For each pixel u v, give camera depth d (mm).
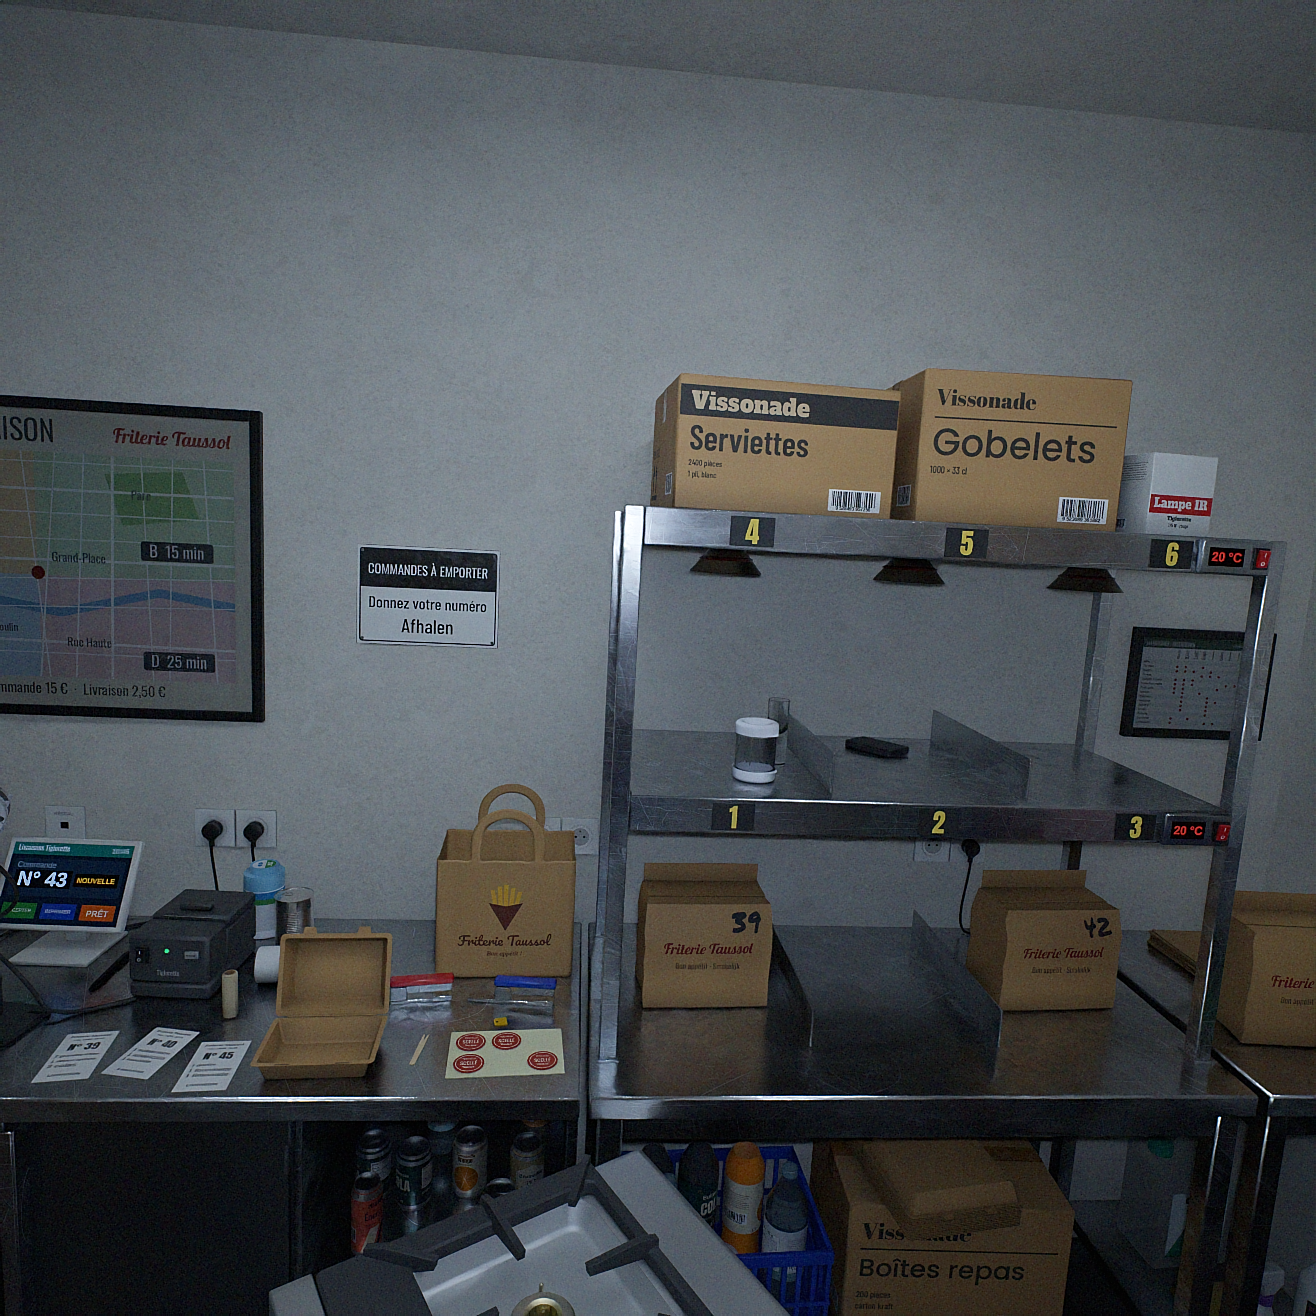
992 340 1863
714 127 1759
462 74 1709
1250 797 2061
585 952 1983
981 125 1800
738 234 1792
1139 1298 1869
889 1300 1722
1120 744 2016
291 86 1688
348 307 1752
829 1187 1854
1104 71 1659
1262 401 1929
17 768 1827
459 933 1677
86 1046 1414
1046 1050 1550
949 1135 1438
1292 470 1957
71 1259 1363
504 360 1790
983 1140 1899
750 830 1413
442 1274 1127
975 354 1864
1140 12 1475
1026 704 1984
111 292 1714
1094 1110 1427
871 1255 1708
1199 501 1503
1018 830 1453
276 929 1752
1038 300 1859
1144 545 1401
